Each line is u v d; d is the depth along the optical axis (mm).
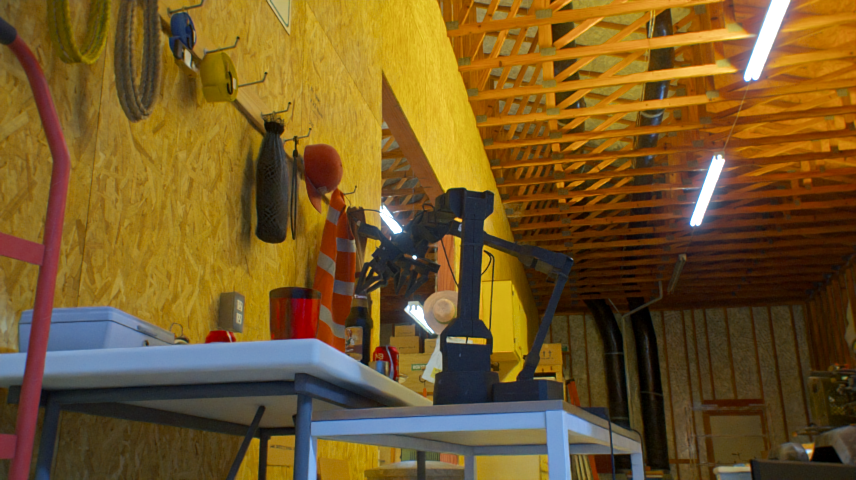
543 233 14504
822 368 15929
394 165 12128
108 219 1802
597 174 10131
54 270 1210
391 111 4995
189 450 2092
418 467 2194
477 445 2121
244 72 2598
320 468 2911
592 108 8429
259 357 1228
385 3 4684
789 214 11892
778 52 8824
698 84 8896
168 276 2040
